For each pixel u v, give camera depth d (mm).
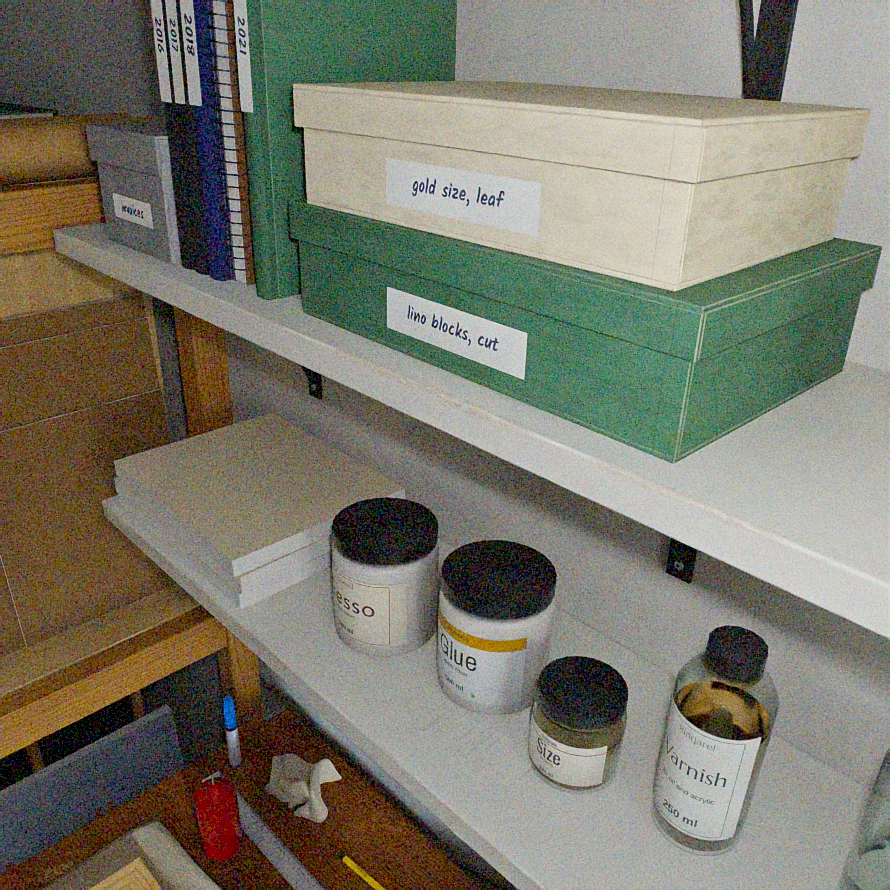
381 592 657
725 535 331
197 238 627
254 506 801
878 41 437
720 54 502
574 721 539
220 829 949
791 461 373
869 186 463
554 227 383
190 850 985
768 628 600
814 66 465
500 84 539
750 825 547
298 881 951
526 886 515
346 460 894
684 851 528
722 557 336
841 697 572
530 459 400
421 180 434
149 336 1097
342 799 1060
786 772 588
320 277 527
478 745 606
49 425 1030
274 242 566
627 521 668
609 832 540
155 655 1102
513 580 612
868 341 489
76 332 1027
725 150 332
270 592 760
